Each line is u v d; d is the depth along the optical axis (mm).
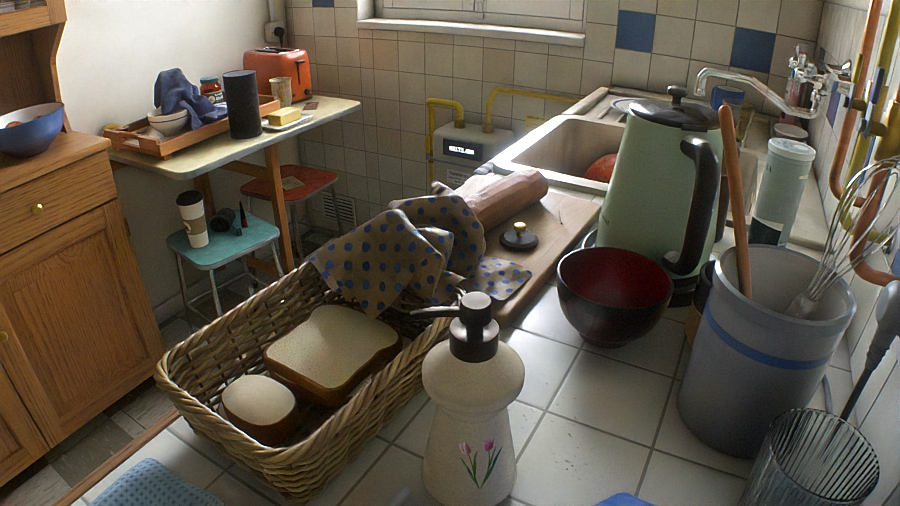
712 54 1456
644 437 450
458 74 1903
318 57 2175
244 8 1962
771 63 1381
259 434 408
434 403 489
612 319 499
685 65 1511
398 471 422
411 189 2247
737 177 429
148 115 1503
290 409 420
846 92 727
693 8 1423
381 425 451
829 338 351
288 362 464
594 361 539
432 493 385
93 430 1496
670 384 507
